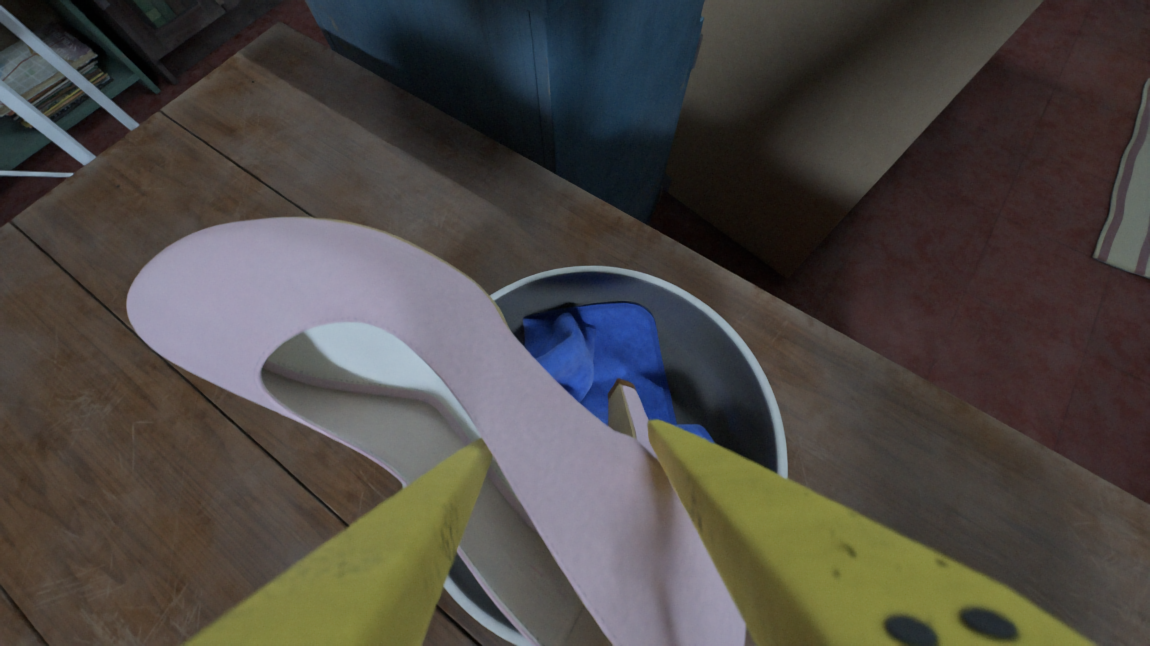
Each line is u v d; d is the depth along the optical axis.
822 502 0.077
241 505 0.330
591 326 0.359
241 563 0.316
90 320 0.389
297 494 0.332
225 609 0.305
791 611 0.055
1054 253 1.218
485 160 0.444
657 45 0.550
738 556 0.072
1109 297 1.166
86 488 0.337
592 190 0.636
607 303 0.349
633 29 0.477
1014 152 1.346
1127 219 1.239
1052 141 1.358
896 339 1.139
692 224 1.281
